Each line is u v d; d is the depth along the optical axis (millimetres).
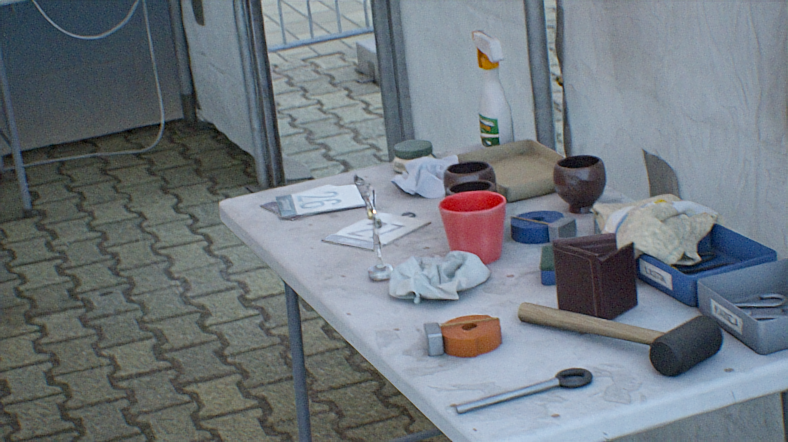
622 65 3442
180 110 6759
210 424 4267
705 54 3133
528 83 3855
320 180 3464
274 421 4244
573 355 2573
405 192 3339
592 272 2645
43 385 4594
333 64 7356
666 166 3344
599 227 2973
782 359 2484
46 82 6531
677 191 3313
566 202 3125
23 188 5869
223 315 4907
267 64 5779
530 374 2529
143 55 6642
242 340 4727
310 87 7057
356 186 3378
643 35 3363
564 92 3686
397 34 4486
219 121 6468
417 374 2571
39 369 4696
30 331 4959
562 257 2689
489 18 3973
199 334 4799
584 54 3552
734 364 2486
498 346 2628
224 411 4327
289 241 3158
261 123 5841
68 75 6555
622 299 2685
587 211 3121
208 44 6316
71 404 4464
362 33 7212
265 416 4279
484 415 2422
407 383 2573
